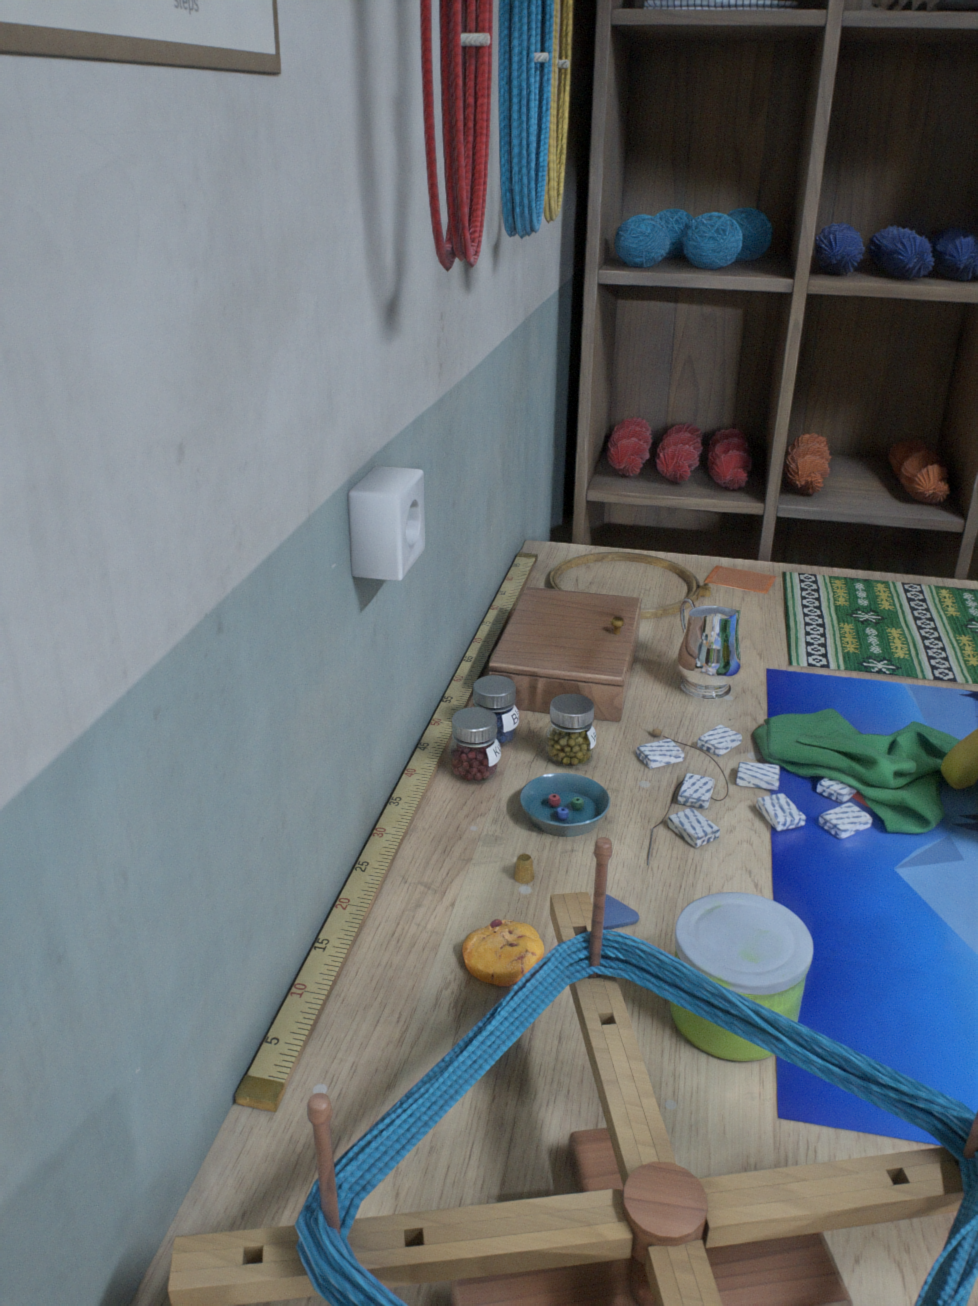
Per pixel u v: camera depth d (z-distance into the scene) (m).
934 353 1.887
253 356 0.616
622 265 1.690
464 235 0.768
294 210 0.649
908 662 1.278
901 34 1.514
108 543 0.485
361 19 0.721
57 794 0.466
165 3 0.472
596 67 1.502
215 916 0.647
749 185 1.830
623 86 1.707
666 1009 0.784
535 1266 0.523
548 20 0.982
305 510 0.726
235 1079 0.705
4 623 0.417
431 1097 0.574
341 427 0.779
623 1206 0.532
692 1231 0.516
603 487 1.809
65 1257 0.510
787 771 1.068
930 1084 0.720
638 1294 0.560
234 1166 0.661
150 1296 0.585
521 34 0.904
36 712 0.444
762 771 1.046
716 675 1.176
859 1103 0.706
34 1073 0.469
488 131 0.797
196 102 0.515
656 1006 0.786
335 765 0.849
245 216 0.584
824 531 2.078
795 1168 0.557
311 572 0.750
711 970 0.713
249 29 0.555
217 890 0.647
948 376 1.899
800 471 1.748
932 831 0.979
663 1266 0.508
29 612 0.432
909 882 0.914
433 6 0.876
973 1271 0.475
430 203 0.754
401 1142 0.557
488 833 0.974
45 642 0.445
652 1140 0.573
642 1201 0.531
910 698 1.204
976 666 1.270
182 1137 0.630
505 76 0.922
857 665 1.270
